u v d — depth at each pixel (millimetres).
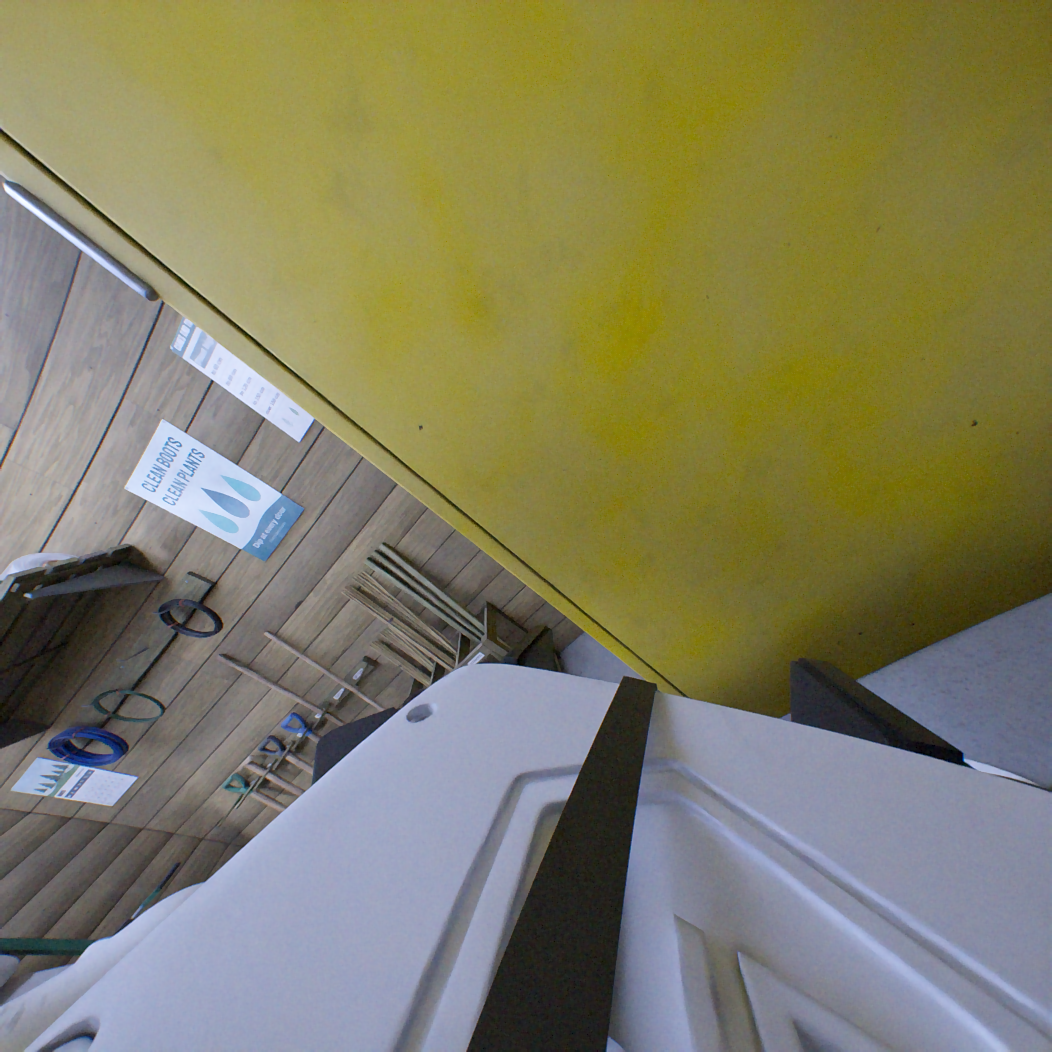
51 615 1307
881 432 257
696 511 274
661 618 324
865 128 189
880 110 188
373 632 1621
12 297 1032
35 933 1744
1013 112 194
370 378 214
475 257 193
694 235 198
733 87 178
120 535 1327
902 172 198
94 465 1217
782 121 184
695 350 222
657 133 181
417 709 56
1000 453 272
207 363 1099
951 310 228
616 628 326
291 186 179
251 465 1240
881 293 219
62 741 1639
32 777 1822
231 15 161
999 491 287
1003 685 192
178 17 161
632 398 231
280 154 175
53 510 1275
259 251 188
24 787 1845
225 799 2064
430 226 187
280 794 2098
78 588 1206
